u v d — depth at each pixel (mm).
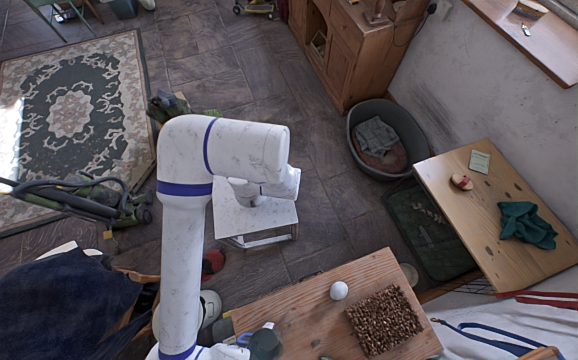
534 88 1122
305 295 904
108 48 2729
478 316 1013
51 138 2218
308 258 1739
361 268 940
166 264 465
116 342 1098
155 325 1194
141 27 2896
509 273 1094
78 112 2342
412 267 1645
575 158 1066
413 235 1721
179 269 466
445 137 1721
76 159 2117
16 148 2179
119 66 2602
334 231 1818
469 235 1169
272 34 2794
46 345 864
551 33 1119
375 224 1834
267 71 2542
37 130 2260
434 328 1066
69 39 2829
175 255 459
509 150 1326
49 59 2671
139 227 1862
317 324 864
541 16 1135
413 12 1485
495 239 1159
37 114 2342
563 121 1062
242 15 2956
